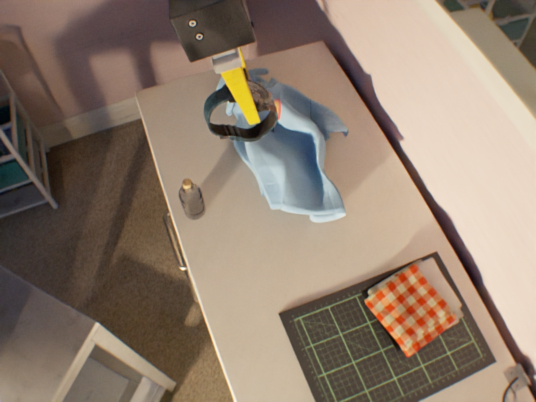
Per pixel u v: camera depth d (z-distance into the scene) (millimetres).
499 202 691
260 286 796
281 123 922
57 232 1742
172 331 1560
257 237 842
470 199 767
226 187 894
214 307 777
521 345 729
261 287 796
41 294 809
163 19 1657
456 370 717
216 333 755
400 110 904
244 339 750
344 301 780
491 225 729
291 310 772
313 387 708
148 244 1722
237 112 970
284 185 843
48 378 732
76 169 1888
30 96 1697
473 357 727
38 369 739
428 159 862
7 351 752
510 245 693
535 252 637
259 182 893
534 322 679
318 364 727
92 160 1910
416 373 717
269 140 911
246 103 491
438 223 899
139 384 1327
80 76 1722
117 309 1595
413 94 838
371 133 959
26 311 791
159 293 1628
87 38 1594
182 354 1521
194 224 855
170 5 396
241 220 859
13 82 1610
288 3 1296
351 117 980
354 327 757
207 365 1503
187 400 1443
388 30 842
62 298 1609
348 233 846
